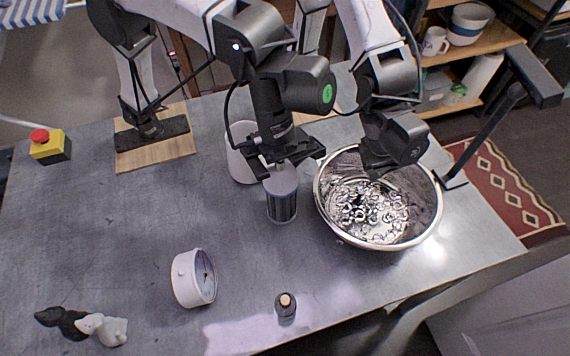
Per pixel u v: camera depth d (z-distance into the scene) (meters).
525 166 1.554
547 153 1.594
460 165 0.658
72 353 0.541
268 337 0.542
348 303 0.568
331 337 1.158
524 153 1.600
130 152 0.788
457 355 0.996
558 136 1.654
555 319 0.628
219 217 0.681
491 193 1.468
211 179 0.740
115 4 0.417
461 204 0.673
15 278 0.622
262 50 0.359
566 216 1.392
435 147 0.766
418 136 0.436
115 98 1.567
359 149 0.608
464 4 1.323
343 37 1.652
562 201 1.435
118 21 0.446
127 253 0.642
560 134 1.661
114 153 0.799
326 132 0.809
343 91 0.896
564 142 1.629
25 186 0.751
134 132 0.813
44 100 1.470
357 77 0.477
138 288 0.600
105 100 1.560
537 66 0.458
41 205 0.718
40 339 0.556
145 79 0.607
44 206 0.716
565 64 1.533
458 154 1.604
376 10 0.439
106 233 0.670
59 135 0.771
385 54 0.452
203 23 0.359
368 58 0.433
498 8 1.510
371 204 0.669
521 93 0.487
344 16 0.469
